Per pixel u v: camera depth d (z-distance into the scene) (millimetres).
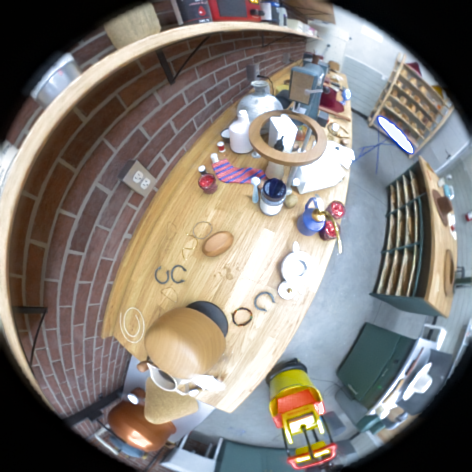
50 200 146
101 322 398
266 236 496
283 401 732
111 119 202
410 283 647
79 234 260
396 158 1469
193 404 428
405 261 810
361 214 1349
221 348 300
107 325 419
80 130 145
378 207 1339
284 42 449
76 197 218
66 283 234
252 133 392
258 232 501
